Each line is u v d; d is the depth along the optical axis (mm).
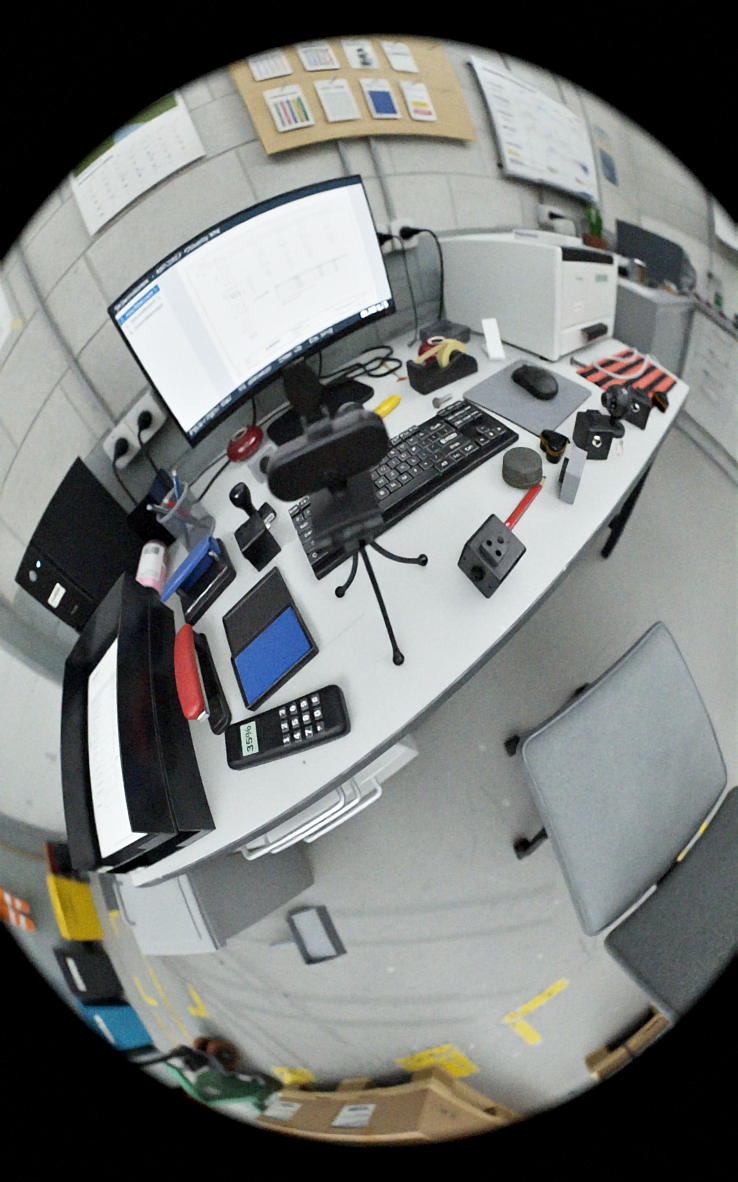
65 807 177
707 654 661
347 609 344
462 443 393
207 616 407
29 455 288
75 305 197
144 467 563
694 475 995
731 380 527
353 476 214
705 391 783
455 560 335
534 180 390
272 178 275
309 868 795
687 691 360
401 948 596
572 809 367
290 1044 351
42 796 647
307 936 659
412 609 322
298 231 313
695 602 766
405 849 770
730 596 679
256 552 389
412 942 602
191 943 285
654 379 399
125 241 189
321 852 818
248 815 259
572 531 308
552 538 312
